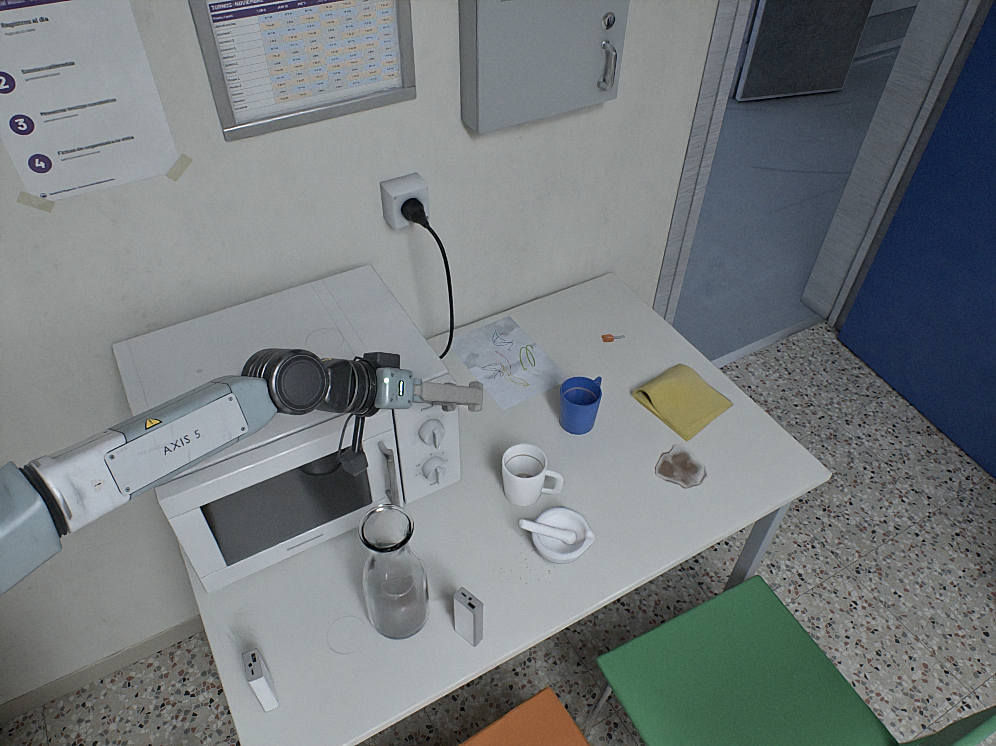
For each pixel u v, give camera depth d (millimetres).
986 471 2301
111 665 1813
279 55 1102
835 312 2748
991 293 2121
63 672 1747
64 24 942
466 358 1583
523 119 1319
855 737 1322
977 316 2182
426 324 1624
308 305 1284
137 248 1182
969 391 2277
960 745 969
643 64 1469
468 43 1209
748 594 1517
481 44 1184
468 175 1424
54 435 1323
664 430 1448
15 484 624
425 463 1242
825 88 4187
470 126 1308
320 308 1279
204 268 1265
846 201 2553
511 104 1286
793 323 2804
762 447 1421
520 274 1675
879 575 2055
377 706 1070
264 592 1193
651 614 1964
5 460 1305
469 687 1821
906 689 1833
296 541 1204
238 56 1073
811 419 2461
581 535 1241
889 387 2572
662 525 1294
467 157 1396
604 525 1292
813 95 4202
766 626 1468
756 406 1497
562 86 1317
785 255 3111
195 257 1243
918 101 2210
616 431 1445
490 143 1402
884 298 2479
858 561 2085
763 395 2536
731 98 4158
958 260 2189
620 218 1727
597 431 1444
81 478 651
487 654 1126
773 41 3896
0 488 628
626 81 1474
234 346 1208
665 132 1622
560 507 1317
